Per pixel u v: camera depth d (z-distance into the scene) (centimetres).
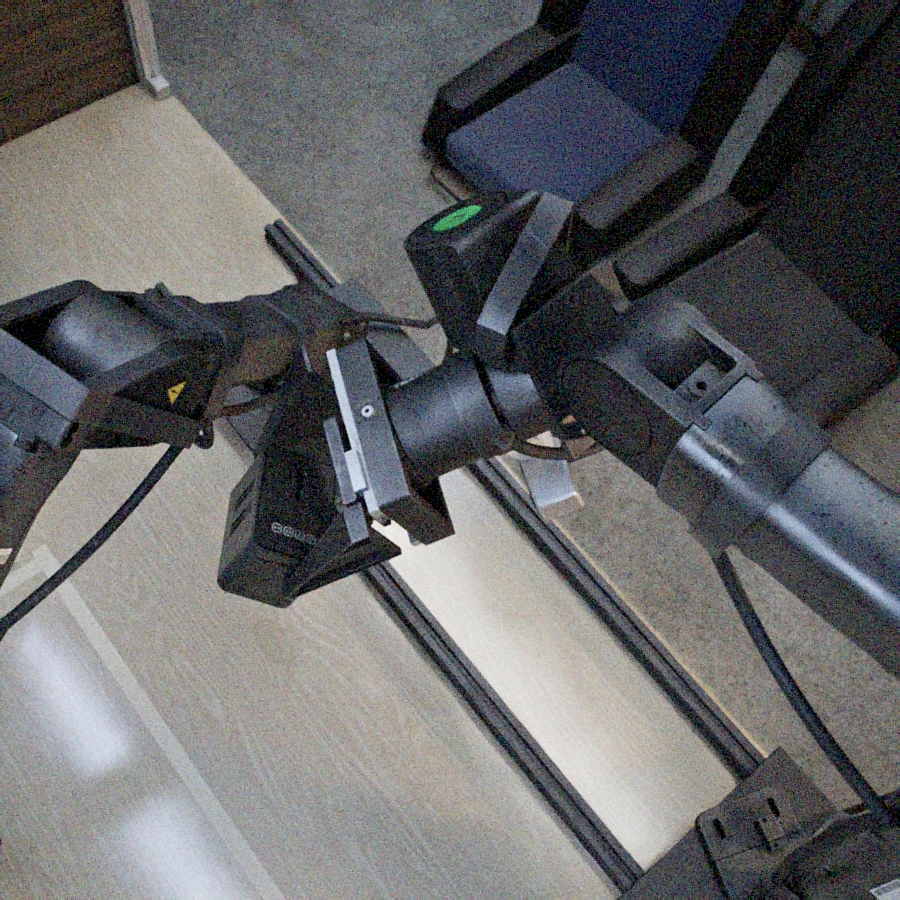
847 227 199.4
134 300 60.5
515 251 47.9
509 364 50.9
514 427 52.9
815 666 184.4
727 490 42.4
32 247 101.1
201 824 77.6
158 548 87.7
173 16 247.7
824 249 205.1
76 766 78.7
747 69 199.3
